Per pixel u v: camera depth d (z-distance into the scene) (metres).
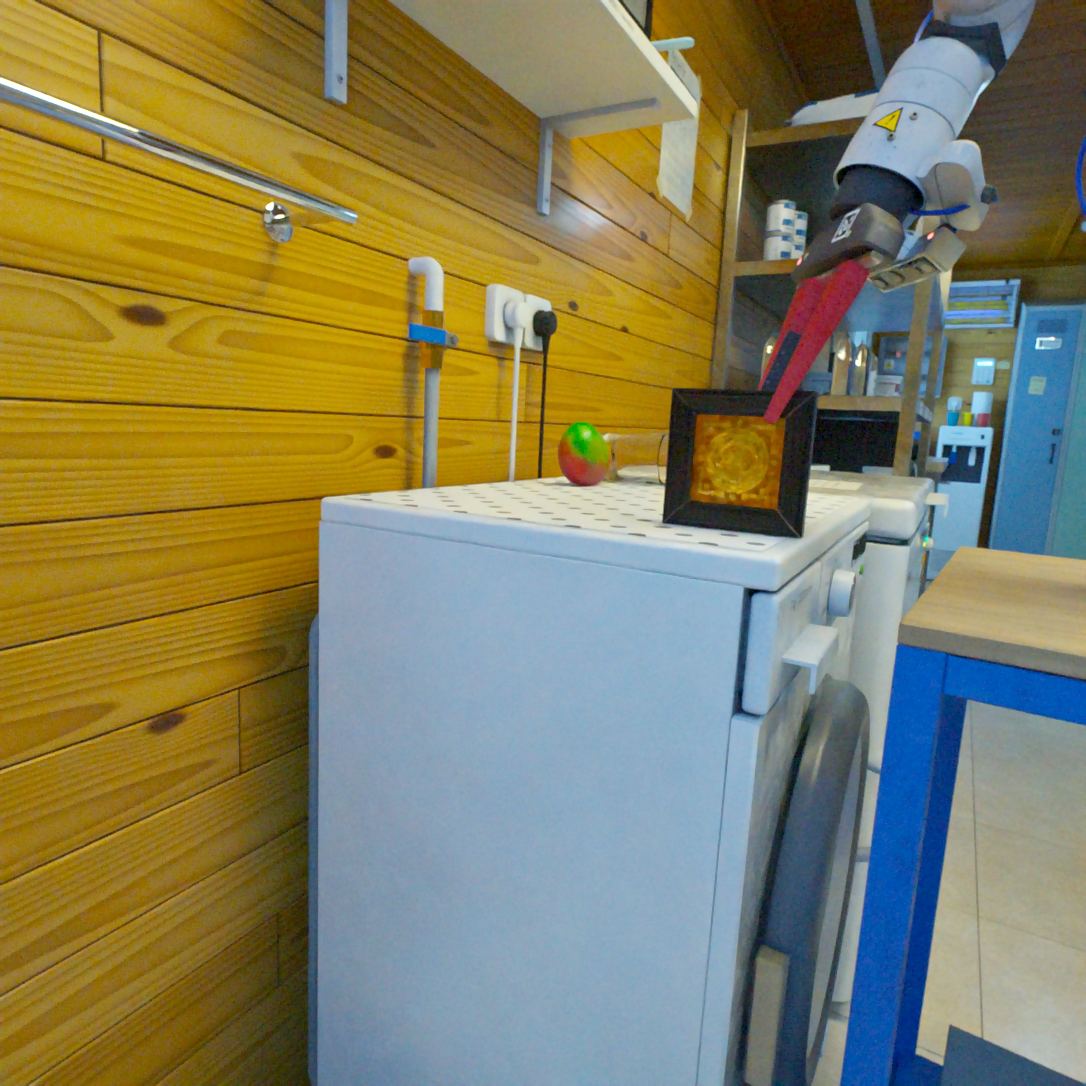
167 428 0.652
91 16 0.559
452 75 0.929
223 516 0.713
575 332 1.296
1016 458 4.450
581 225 1.269
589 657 0.593
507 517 0.635
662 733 0.568
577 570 0.590
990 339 4.850
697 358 1.888
